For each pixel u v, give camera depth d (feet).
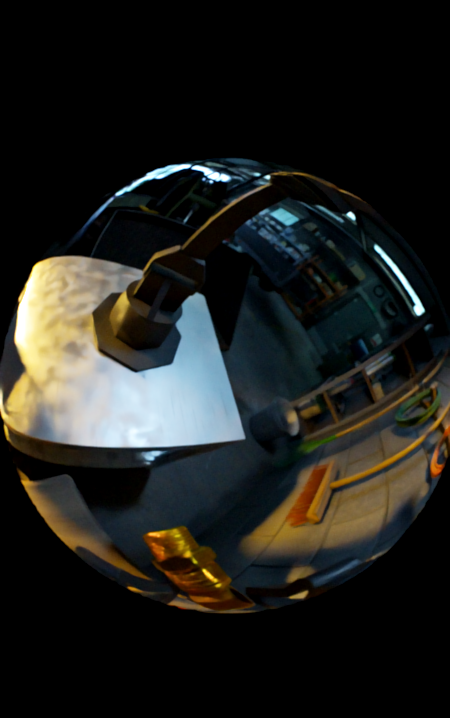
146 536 0.199
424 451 0.991
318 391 4.543
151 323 0.946
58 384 0.638
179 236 3.076
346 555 0.654
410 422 1.446
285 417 4.649
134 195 1.577
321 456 3.365
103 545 0.195
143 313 0.903
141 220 2.072
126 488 2.023
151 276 0.823
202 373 1.443
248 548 1.565
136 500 2.024
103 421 0.775
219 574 0.169
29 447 0.821
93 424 0.727
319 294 14.865
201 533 2.329
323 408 5.353
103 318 0.960
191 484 2.773
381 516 0.833
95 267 1.040
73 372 0.732
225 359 5.045
